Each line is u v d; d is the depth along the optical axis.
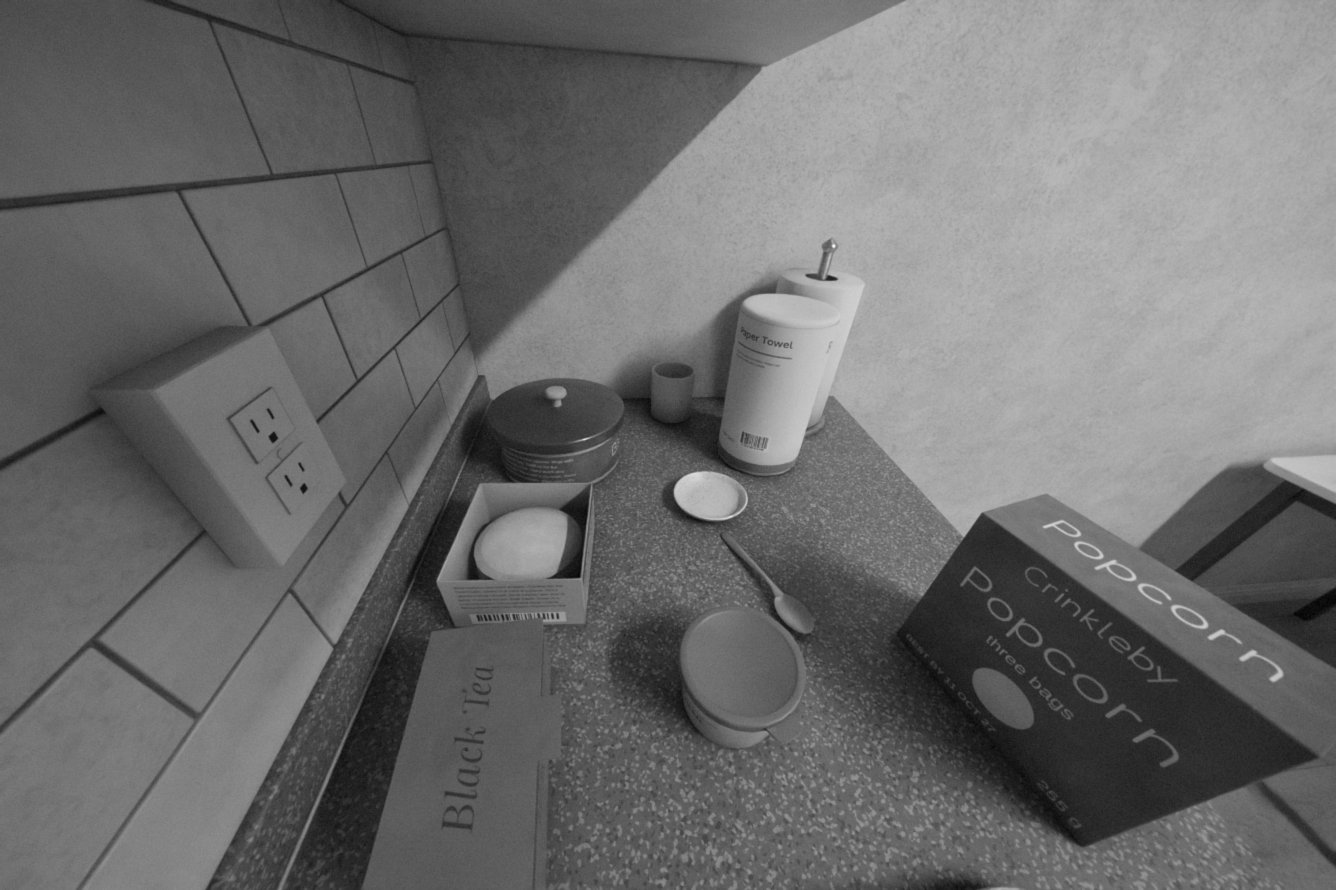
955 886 0.264
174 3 0.210
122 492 0.181
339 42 0.341
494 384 0.716
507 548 0.407
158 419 0.180
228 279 0.236
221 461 0.202
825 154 0.571
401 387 0.429
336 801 0.283
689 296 0.664
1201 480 1.090
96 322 0.173
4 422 0.146
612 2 0.310
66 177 0.165
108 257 0.178
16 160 0.151
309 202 0.301
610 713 0.335
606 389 0.598
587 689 0.349
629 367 0.725
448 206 0.559
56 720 0.158
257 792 0.248
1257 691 0.208
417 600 0.408
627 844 0.273
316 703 0.288
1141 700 0.240
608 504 0.530
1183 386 0.891
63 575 0.161
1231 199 0.667
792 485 0.578
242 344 0.215
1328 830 1.001
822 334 0.472
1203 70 0.561
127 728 0.181
